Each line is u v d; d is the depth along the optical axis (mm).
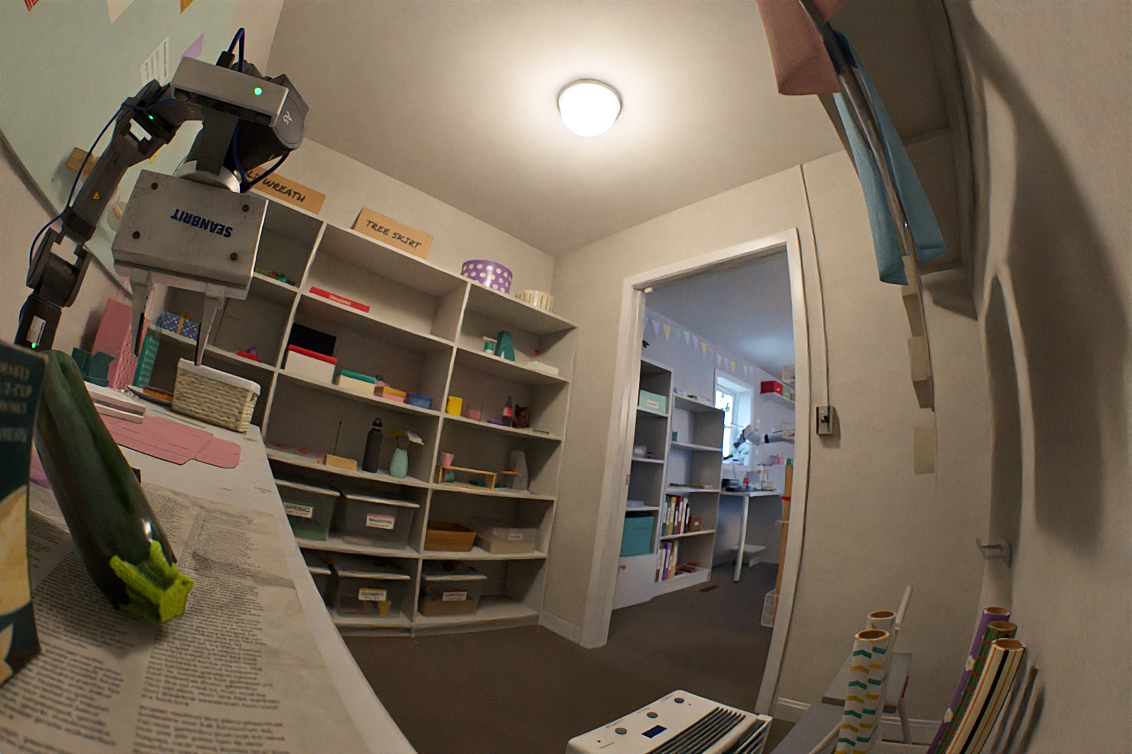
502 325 2700
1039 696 139
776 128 1608
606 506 2017
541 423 2575
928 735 572
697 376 4149
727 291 3239
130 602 69
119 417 380
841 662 959
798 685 1021
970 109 465
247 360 1369
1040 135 233
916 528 988
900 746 315
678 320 3978
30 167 260
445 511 2200
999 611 314
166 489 222
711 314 3730
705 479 3673
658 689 1321
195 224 243
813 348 1517
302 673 93
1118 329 150
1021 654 187
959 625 723
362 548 1552
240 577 147
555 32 1338
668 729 501
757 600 2592
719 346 4564
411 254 1955
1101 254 167
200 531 180
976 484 881
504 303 2390
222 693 63
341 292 2033
